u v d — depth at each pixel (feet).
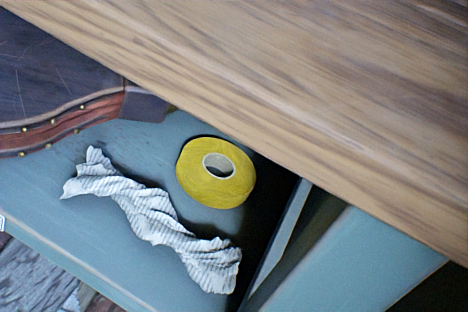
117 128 1.639
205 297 1.308
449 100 0.786
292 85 0.714
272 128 0.708
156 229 1.322
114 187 1.363
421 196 0.663
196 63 0.708
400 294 0.841
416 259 0.790
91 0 0.737
